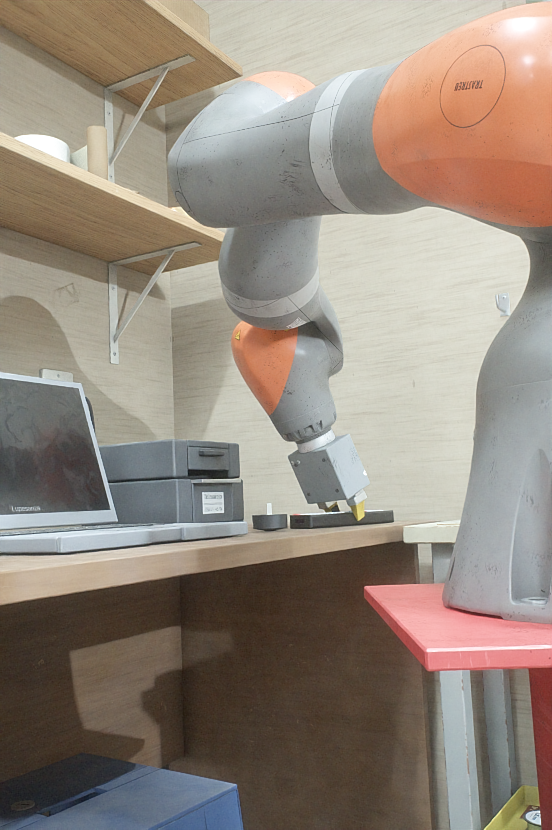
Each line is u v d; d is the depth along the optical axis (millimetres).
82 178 1258
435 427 1494
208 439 1760
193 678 1637
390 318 1556
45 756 1341
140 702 1541
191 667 1641
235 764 1572
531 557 554
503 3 1484
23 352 1466
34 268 1506
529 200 589
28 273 1492
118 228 1474
